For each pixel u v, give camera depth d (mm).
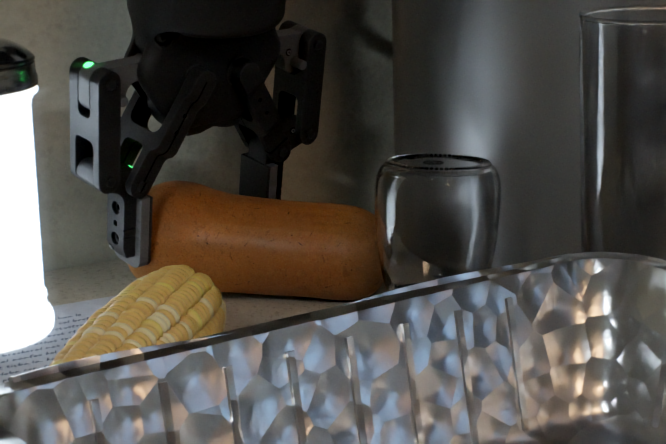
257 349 508
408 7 768
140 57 717
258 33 713
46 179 829
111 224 745
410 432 542
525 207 731
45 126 823
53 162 830
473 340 558
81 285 809
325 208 758
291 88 787
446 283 559
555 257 589
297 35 773
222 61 737
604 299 587
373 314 534
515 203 733
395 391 539
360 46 915
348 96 917
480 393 560
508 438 566
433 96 757
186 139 868
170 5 696
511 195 734
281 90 793
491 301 563
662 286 570
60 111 826
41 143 824
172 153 728
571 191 720
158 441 487
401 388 540
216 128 876
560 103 712
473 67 732
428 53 755
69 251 845
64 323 743
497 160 734
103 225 852
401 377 540
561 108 712
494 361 563
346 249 743
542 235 730
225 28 699
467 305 557
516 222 735
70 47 822
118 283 811
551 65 709
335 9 901
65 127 829
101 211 850
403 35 779
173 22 698
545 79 711
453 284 558
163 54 711
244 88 741
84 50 826
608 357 585
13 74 679
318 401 521
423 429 545
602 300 587
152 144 724
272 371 511
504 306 566
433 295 548
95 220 849
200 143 873
